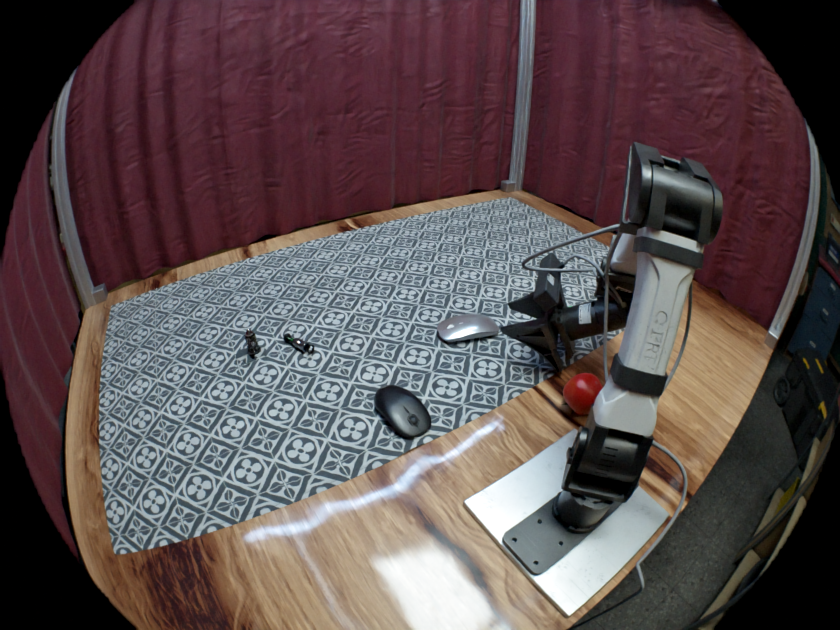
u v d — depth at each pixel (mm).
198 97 755
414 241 1043
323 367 654
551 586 352
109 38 452
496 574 378
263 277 886
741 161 705
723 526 1085
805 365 1351
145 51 579
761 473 1245
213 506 423
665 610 852
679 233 324
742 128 656
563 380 640
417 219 1166
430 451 527
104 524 345
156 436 499
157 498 412
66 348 586
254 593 335
